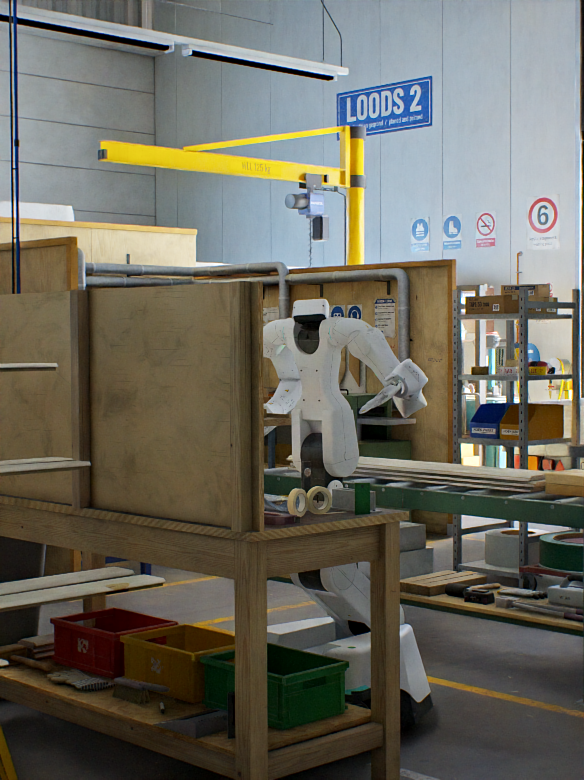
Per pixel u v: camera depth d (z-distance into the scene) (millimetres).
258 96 18420
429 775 4524
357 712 4418
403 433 10378
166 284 11719
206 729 4167
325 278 10752
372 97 16899
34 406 4745
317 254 17688
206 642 4904
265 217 18389
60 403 4629
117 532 4375
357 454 4940
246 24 18553
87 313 4484
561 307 8028
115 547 4385
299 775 4532
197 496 4113
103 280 11261
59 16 8859
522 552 7819
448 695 5542
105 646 4888
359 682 4694
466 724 5123
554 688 5645
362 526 4268
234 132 18796
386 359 4702
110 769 4606
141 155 11455
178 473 4176
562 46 14852
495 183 15566
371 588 4361
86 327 4482
